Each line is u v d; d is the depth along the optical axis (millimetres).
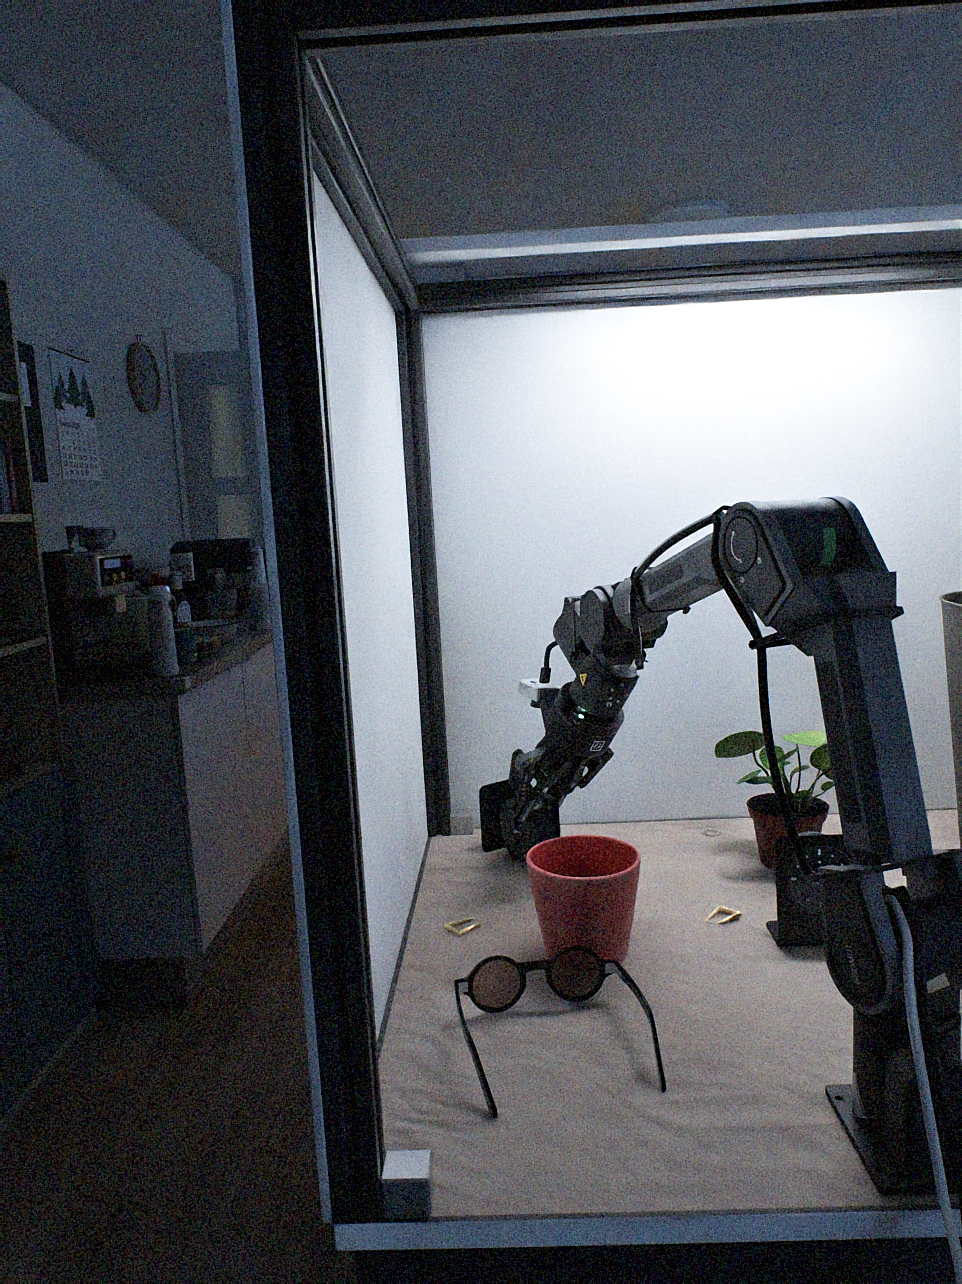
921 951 551
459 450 1161
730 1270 559
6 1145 1972
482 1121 638
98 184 3437
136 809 2431
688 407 1145
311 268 479
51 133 3079
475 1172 589
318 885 522
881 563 634
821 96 3199
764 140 3572
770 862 1039
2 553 2260
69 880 2311
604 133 3424
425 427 1129
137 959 2493
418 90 2995
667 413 1147
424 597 1165
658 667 1192
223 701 2771
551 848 899
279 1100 2079
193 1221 1730
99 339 3381
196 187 3753
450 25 463
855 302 1121
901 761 588
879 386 1134
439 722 1180
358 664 740
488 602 1187
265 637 3208
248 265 476
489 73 2903
